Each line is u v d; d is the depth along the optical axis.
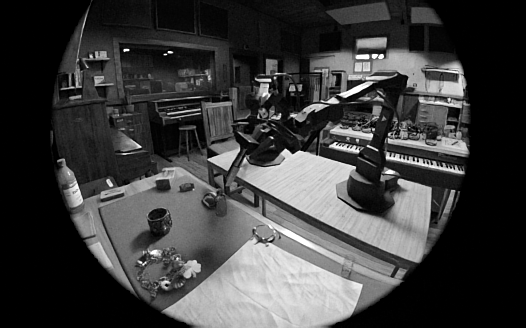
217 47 4.126
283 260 0.450
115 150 1.272
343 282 0.377
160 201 0.690
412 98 4.984
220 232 0.548
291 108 3.039
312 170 0.867
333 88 6.305
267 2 4.379
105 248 0.444
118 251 0.443
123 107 2.883
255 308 0.331
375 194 0.588
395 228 0.484
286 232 0.549
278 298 0.352
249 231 0.553
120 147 1.500
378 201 0.603
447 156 1.112
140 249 0.464
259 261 0.448
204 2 3.624
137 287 0.347
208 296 0.354
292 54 6.585
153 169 1.888
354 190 0.627
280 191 0.704
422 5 2.765
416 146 1.238
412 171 1.154
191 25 3.514
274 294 0.361
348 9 3.475
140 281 0.366
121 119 2.553
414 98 4.948
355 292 0.347
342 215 0.561
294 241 0.512
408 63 4.872
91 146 1.113
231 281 0.393
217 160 0.991
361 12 3.576
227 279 0.397
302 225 1.660
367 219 0.534
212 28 3.892
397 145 1.336
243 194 2.160
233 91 3.441
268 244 0.499
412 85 4.921
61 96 2.144
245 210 0.653
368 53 6.935
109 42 2.552
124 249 0.455
